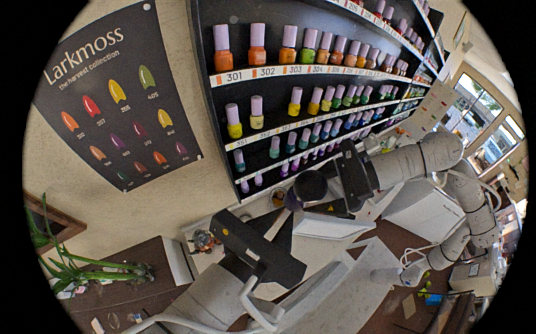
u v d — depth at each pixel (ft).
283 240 0.739
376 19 0.530
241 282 0.450
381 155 0.816
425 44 1.005
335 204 0.933
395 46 1.071
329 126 1.486
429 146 0.593
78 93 0.266
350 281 2.046
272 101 1.052
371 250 2.384
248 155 1.412
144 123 0.642
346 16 0.629
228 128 0.859
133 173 0.807
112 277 0.674
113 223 0.958
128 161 0.722
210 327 0.290
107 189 0.720
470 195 0.479
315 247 1.911
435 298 2.529
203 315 0.309
